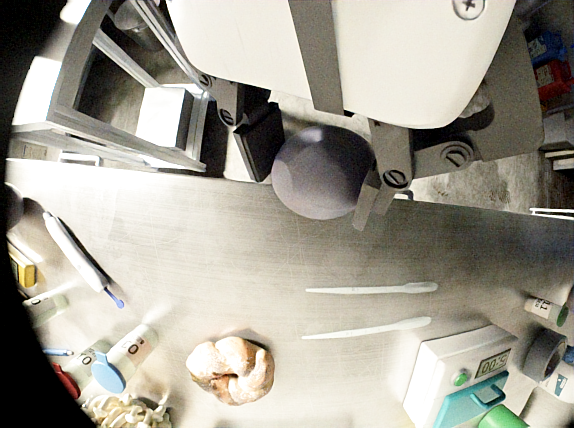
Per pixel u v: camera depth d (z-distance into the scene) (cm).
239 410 17.8
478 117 5.6
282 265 19.2
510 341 20.3
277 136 11.9
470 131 5.5
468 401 17.3
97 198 15.1
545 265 28.6
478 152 5.8
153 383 15.7
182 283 17.2
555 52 114.9
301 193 10.3
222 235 18.1
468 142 5.6
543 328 29.6
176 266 17.1
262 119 10.1
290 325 19.3
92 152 48.1
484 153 5.6
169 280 16.9
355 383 20.7
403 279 21.9
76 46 19.6
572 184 172.6
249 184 18.7
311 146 10.2
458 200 129.9
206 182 17.8
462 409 17.2
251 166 11.1
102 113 83.5
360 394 20.9
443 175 127.3
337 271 20.3
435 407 17.6
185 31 5.0
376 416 21.4
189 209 17.5
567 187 168.8
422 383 19.9
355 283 20.7
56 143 33.3
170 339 16.6
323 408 19.9
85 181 14.8
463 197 130.9
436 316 23.0
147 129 70.2
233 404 15.3
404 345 22.0
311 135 10.6
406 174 6.8
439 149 6.1
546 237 28.4
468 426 25.8
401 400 22.2
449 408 16.7
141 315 16.0
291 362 19.2
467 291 24.0
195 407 16.6
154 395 15.5
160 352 16.2
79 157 22.8
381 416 21.6
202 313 17.5
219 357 15.5
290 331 19.3
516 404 29.5
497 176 139.0
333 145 10.3
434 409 17.6
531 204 149.9
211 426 16.8
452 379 17.7
